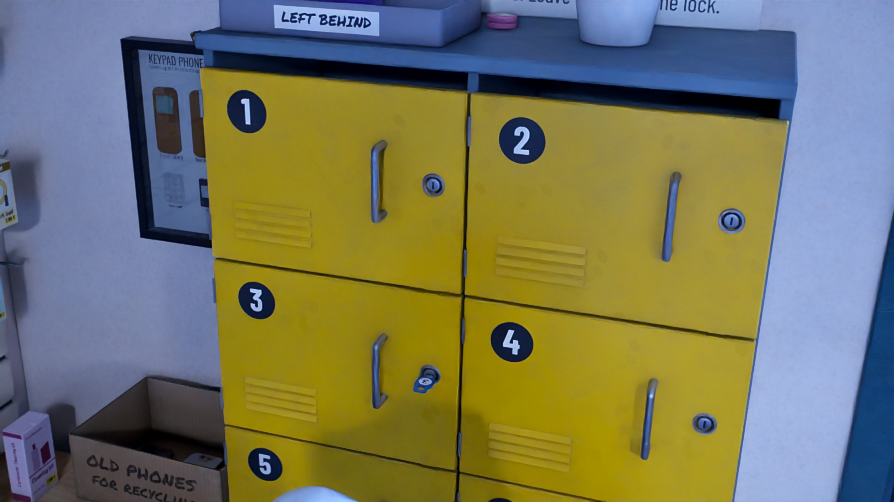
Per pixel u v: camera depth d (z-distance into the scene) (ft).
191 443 6.245
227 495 5.372
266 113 4.103
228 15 4.103
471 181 3.923
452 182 3.950
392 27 3.901
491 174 3.887
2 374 6.448
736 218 3.643
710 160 3.604
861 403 4.954
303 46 3.938
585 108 3.681
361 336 4.334
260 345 4.521
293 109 4.058
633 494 4.182
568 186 3.806
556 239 3.895
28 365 6.715
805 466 5.219
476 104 3.807
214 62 4.173
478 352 4.179
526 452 4.266
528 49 3.896
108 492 5.612
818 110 4.595
